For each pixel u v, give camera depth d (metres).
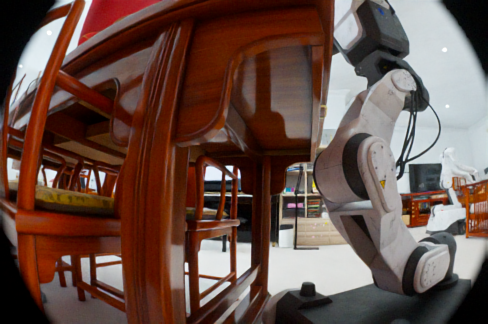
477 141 3.812
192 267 0.630
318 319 0.430
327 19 0.303
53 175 5.580
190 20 0.307
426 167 4.354
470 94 2.680
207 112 0.271
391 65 0.602
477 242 1.283
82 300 0.623
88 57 0.368
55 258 0.221
